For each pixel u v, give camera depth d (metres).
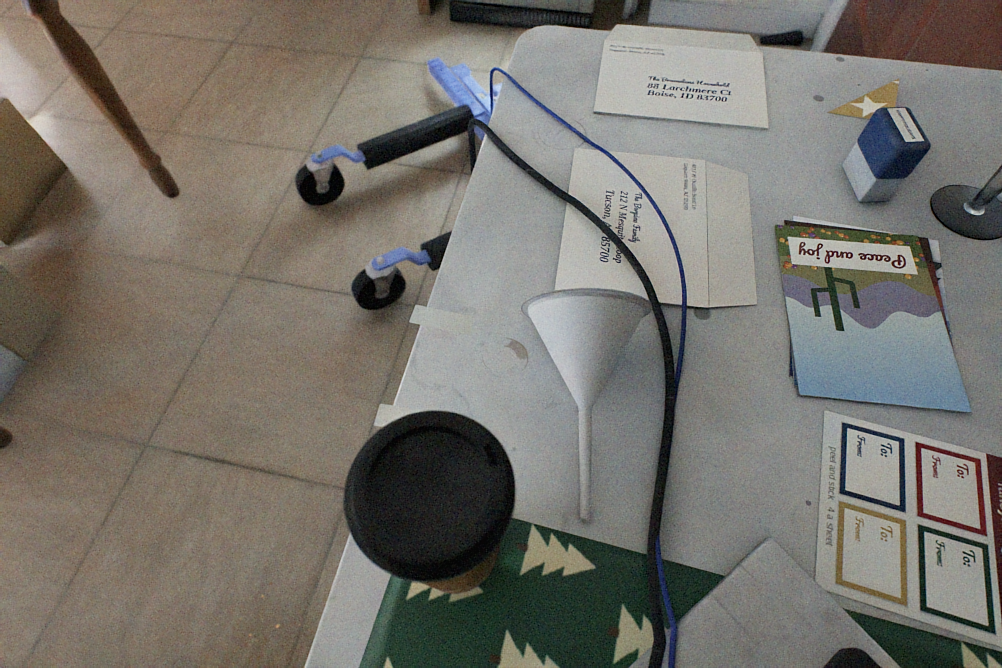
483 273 0.537
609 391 0.472
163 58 1.957
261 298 1.435
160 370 1.339
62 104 1.846
